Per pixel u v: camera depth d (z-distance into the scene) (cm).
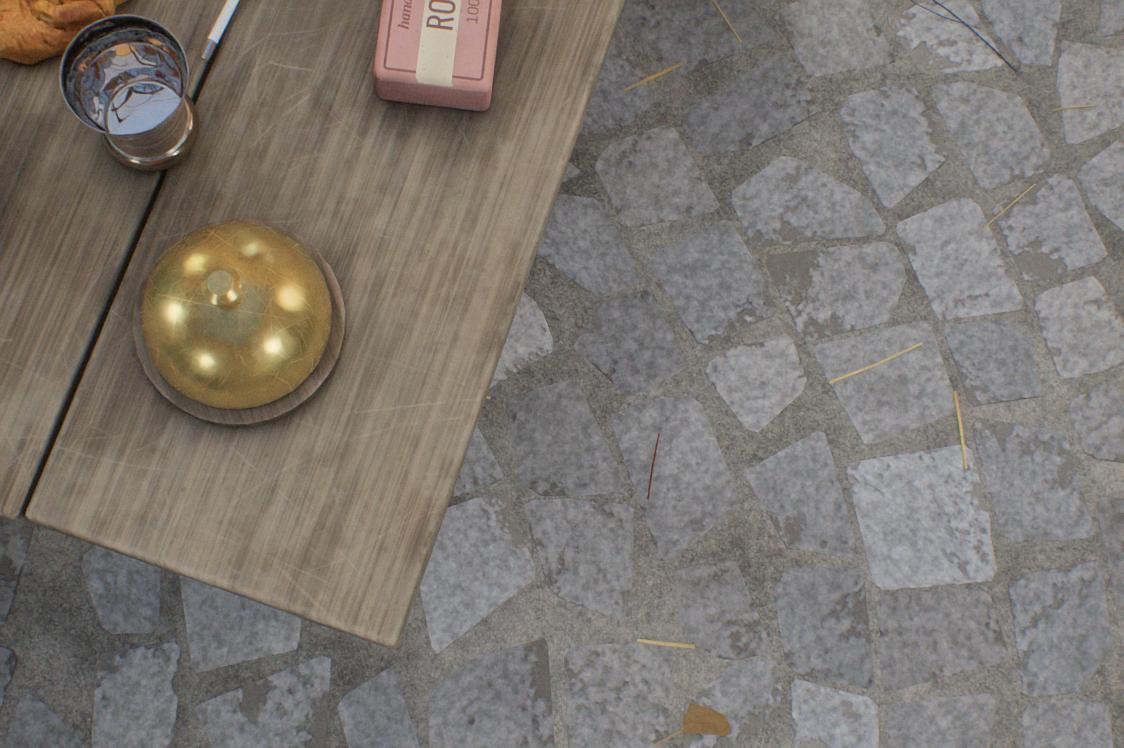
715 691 140.5
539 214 67.3
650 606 141.9
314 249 65.1
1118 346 150.1
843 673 141.6
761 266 149.6
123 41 62.9
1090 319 150.5
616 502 143.7
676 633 141.5
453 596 140.7
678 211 150.1
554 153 67.9
